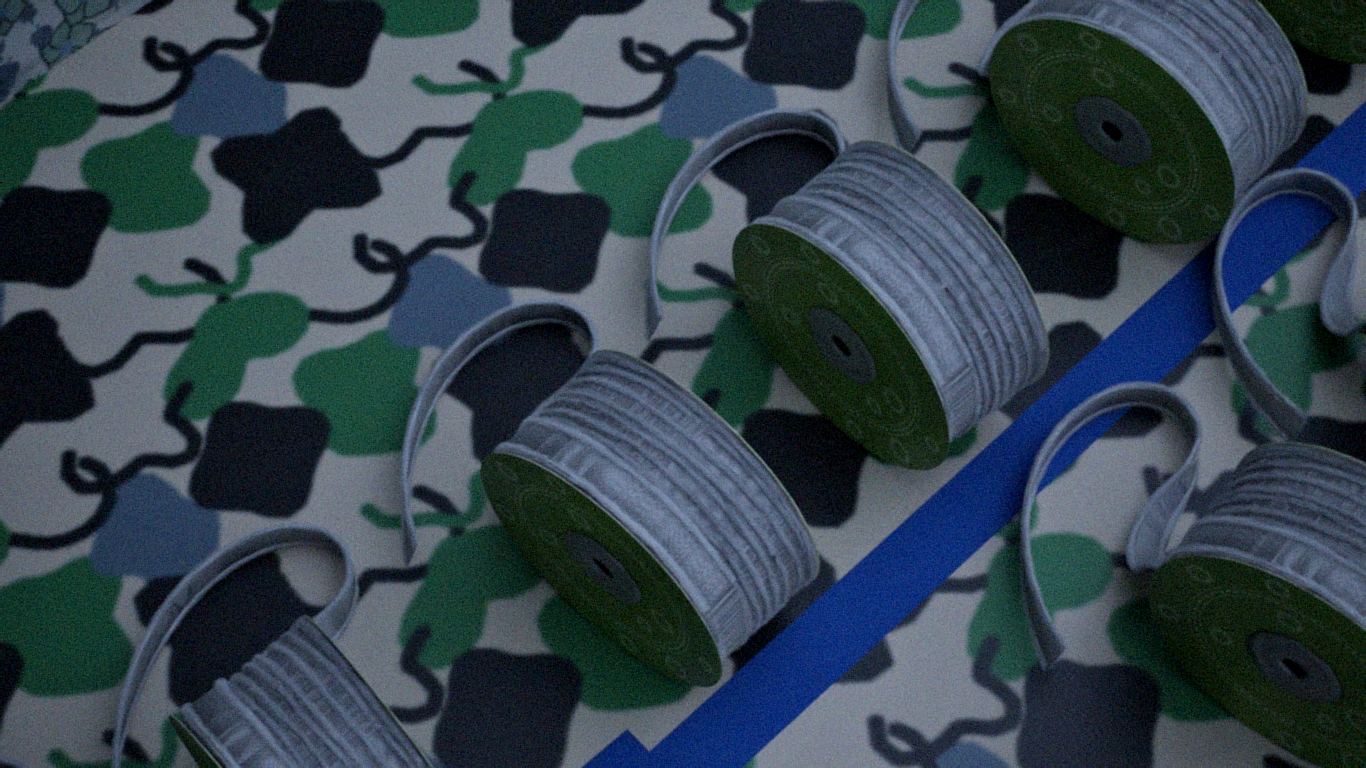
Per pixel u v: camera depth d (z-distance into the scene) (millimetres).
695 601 688
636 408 702
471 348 825
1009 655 761
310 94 893
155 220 865
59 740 758
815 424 808
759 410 812
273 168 875
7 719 763
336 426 816
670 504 686
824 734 749
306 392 823
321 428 816
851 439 805
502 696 760
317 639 672
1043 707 751
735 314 833
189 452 813
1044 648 748
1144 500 788
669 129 877
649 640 744
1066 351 820
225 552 777
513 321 829
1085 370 815
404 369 827
